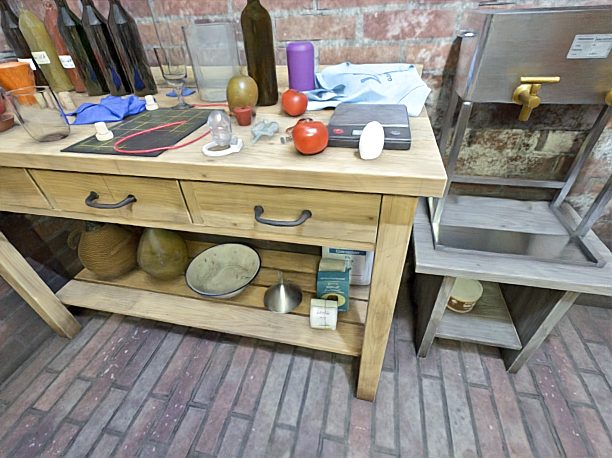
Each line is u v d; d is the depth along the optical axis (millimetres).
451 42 826
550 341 1148
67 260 1303
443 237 882
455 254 832
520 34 605
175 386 1072
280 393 1038
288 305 1089
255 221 626
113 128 692
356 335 1001
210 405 1016
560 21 580
